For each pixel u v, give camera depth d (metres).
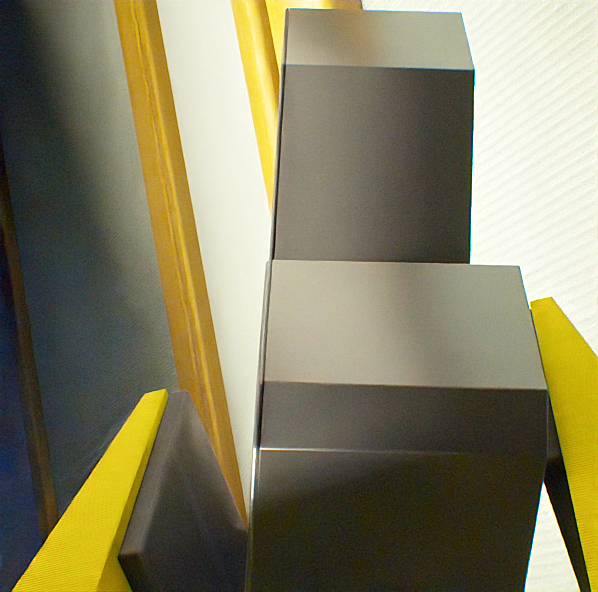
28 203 1.228
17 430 1.645
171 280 0.880
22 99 1.214
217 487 0.157
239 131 0.564
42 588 0.125
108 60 0.988
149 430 0.149
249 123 0.531
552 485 0.124
